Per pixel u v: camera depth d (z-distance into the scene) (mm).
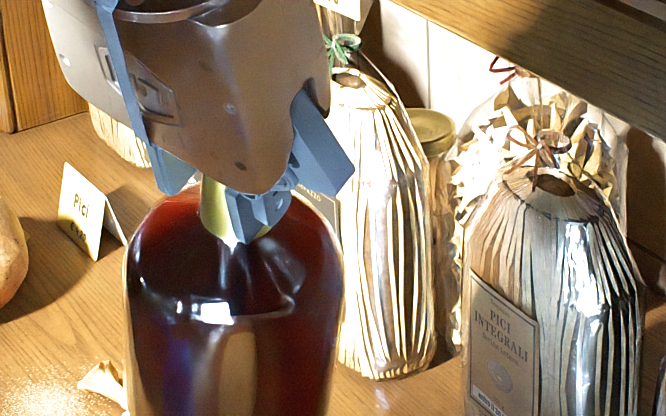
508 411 856
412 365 988
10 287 1052
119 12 495
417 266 954
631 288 800
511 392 848
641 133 1027
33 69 1322
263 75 517
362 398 974
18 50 1307
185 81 527
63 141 1317
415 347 980
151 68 534
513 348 835
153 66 531
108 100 583
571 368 809
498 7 678
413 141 937
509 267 826
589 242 791
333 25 1216
